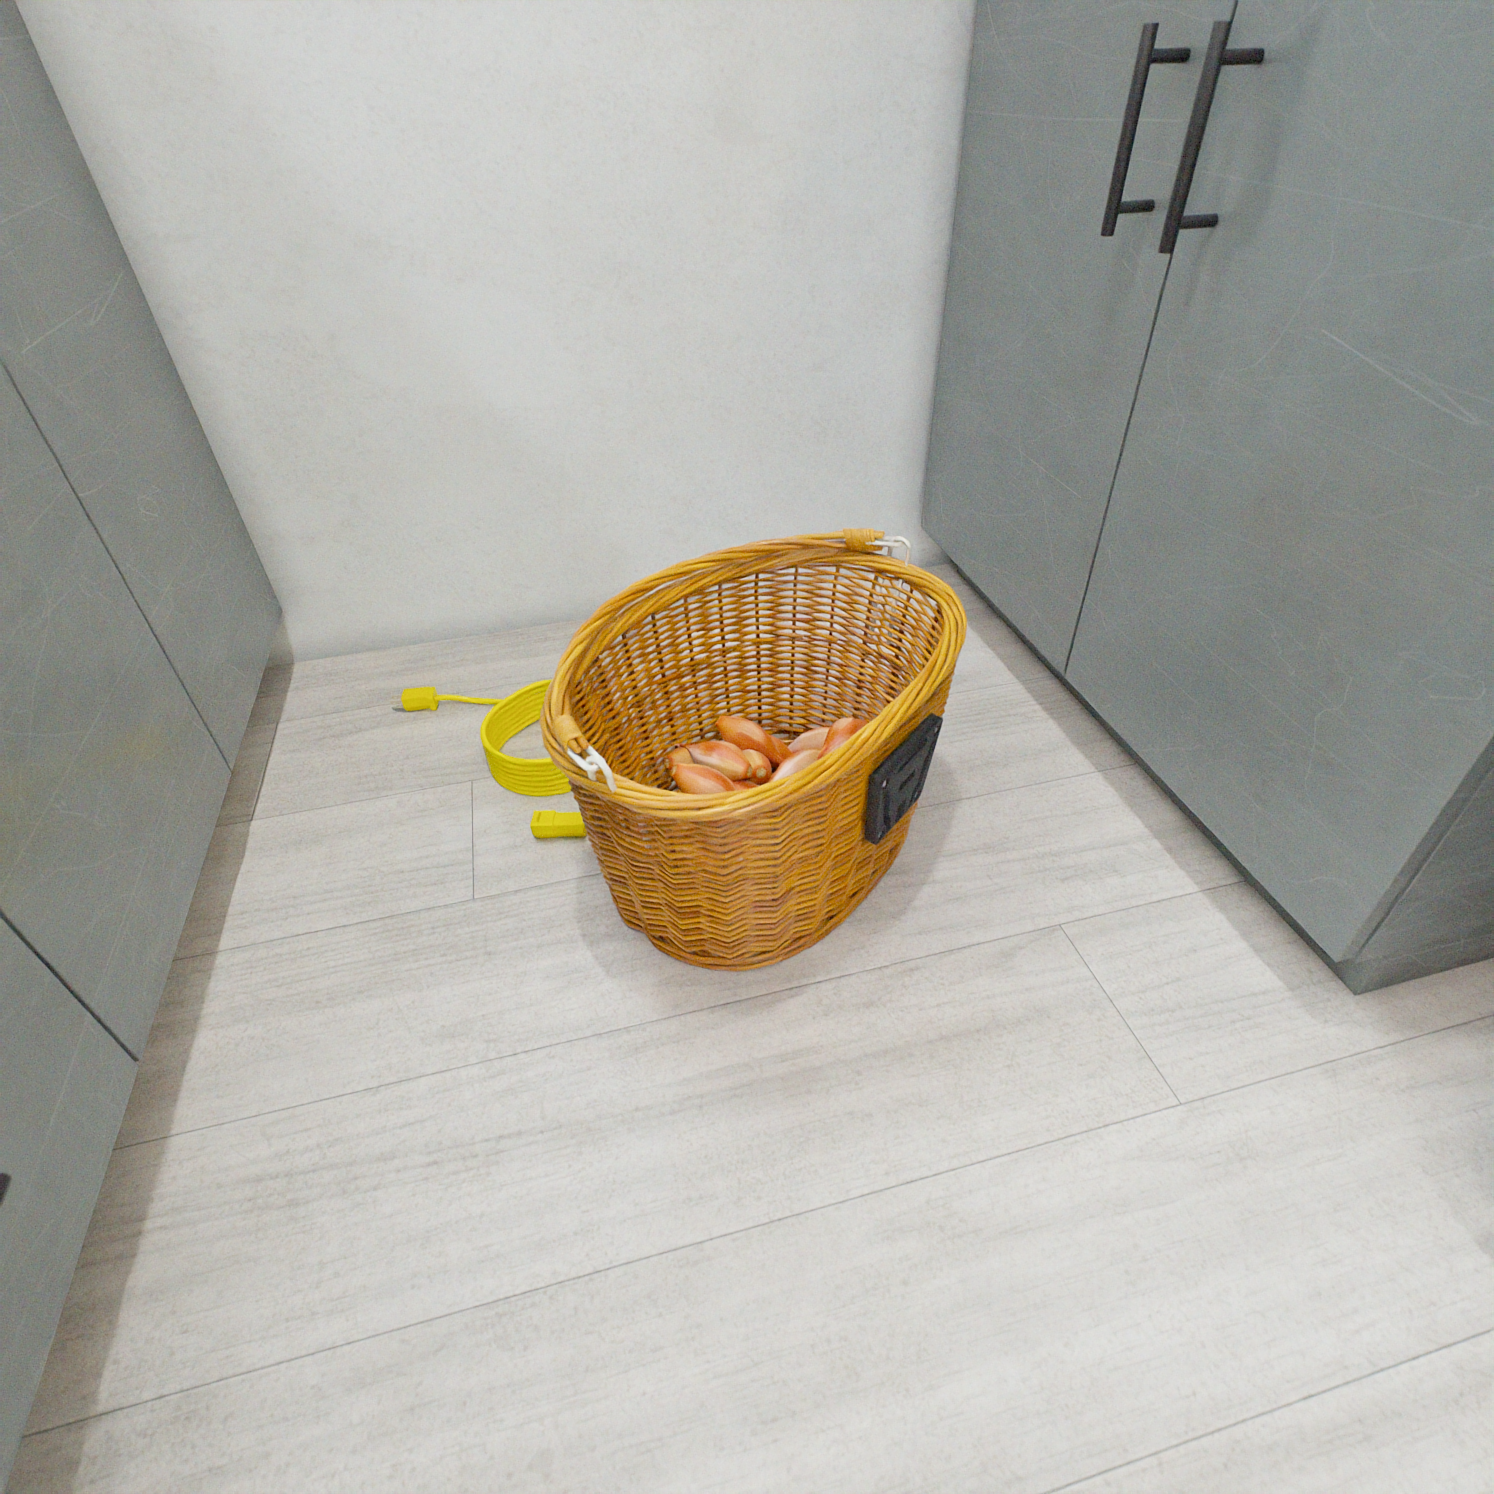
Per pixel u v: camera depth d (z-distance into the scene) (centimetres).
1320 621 65.0
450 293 99.5
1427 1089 70.2
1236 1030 74.7
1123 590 87.2
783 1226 63.3
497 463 112.9
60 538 67.8
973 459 112.4
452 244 96.6
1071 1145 67.4
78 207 81.0
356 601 119.8
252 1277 61.6
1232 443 70.0
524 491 116.1
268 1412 55.5
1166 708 84.1
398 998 79.3
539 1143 68.6
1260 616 70.5
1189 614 78.6
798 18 91.8
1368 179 55.2
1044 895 86.8
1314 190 59.0
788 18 91.6
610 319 105.5
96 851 64.8
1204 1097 70.1
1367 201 55.6
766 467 122.6
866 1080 72.0
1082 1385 55.5
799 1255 61.8
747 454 120.7
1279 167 61.3
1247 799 75.8
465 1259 62.2
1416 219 52.8
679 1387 56.0
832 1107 70.2
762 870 69.1
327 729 110.9
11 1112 51.5
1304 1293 59.2
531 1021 77.1
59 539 67.7
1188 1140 67.4
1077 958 80.8
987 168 96.9
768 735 96.2
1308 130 58.6
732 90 94.2
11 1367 48.0
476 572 121.5
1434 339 53.1
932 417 121.7
